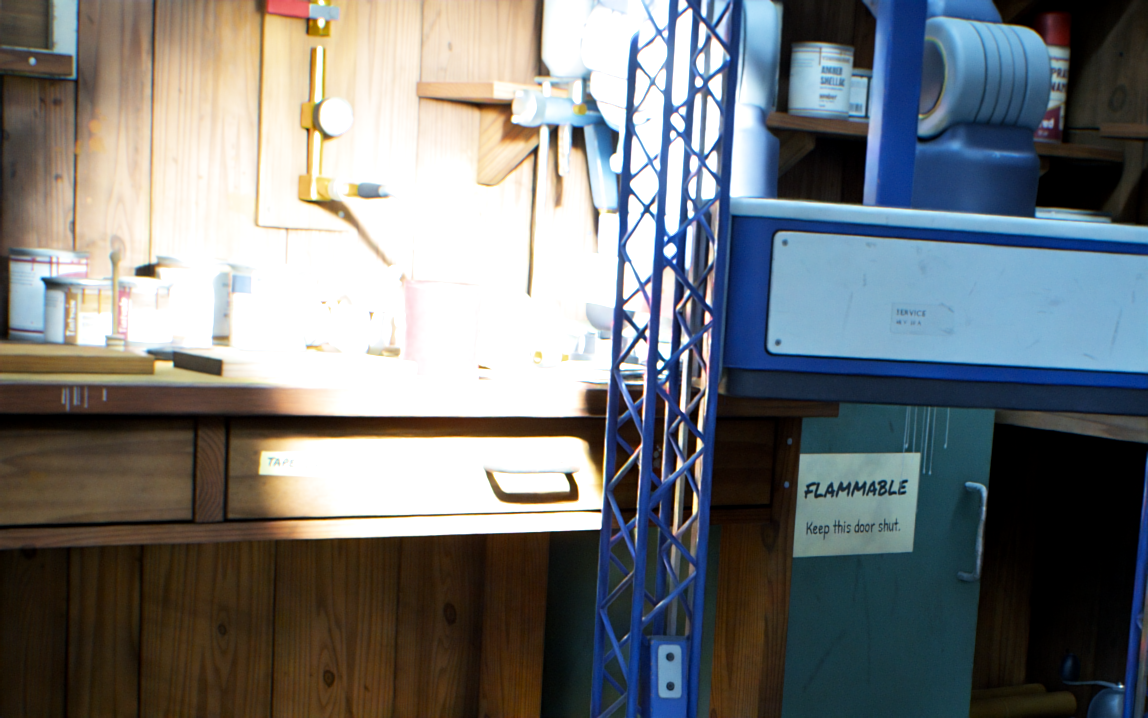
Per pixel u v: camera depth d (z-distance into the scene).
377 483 2.566
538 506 2.707
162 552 3.080
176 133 2.989
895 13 2.282
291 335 2.865
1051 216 3.713
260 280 2.840
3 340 2.807
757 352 2.067
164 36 2.956
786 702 3.240
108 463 2.365
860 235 2.074
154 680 3.105
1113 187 3.886
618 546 3.323
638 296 2.305
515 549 3.312
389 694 3.340
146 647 3.089
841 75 3.480
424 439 2.594
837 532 3.243
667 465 2.186
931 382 2.124
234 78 3.025
